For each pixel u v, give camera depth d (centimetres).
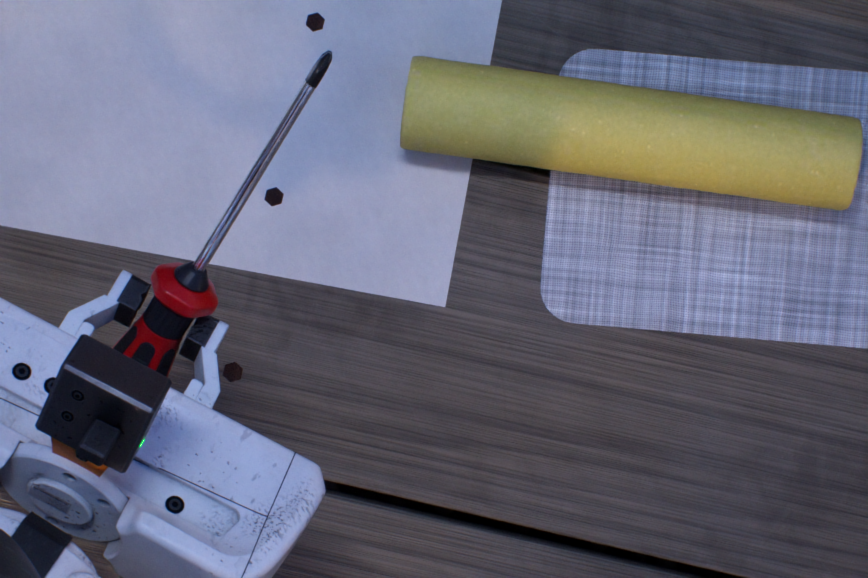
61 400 99.4
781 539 126.3
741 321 126.4
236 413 126.4
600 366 126.5
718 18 126.9
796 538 126.3
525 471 126.4
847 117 123.3
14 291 126.6
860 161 121.8
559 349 126.5
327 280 126.5
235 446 107.2
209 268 126.6
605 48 126.8
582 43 126.9
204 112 126.7
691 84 126.7
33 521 100.6
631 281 126.4
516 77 122.7
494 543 126.3
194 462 106.4
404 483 126.4
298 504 106.5
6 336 106.6
